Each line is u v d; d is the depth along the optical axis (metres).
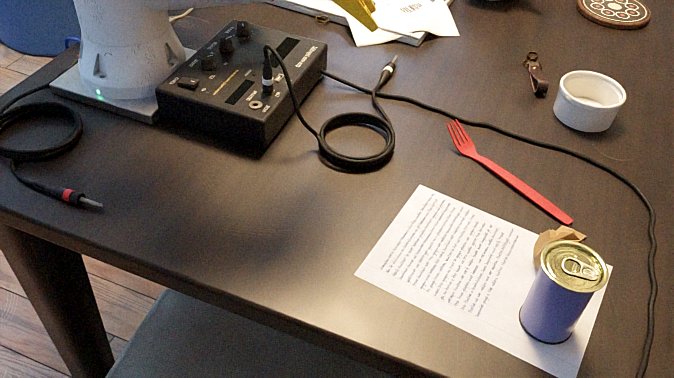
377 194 0.743
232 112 0.763
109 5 0.751
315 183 0.752
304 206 0.722
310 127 0.774
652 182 0.784
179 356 0.902
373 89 0.885
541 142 0.824
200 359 0.901
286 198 0.730
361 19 0.634
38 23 2.179
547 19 1.088
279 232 0.690
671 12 1.132
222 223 0.696
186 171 0.755
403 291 0.639
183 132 0.810
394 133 0.801
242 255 0.664
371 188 0.750
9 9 2.152
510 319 0.621
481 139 0.831
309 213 0.714
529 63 0.961
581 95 0.905
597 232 0.715
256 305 0.619
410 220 0.714
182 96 0.781
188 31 0.997
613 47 1.028
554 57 0.995
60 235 0.680
